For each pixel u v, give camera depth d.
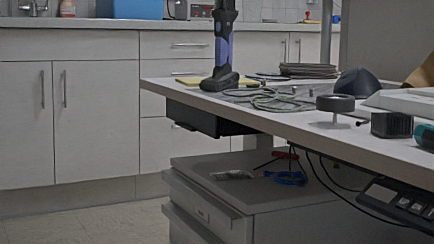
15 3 2.799
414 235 1.252
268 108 0.974
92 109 2.481
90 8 2.980
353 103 0.817
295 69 1.510
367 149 0.675
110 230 2.314
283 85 1.356
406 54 1.532
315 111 0.963
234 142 2.857
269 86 1.328
